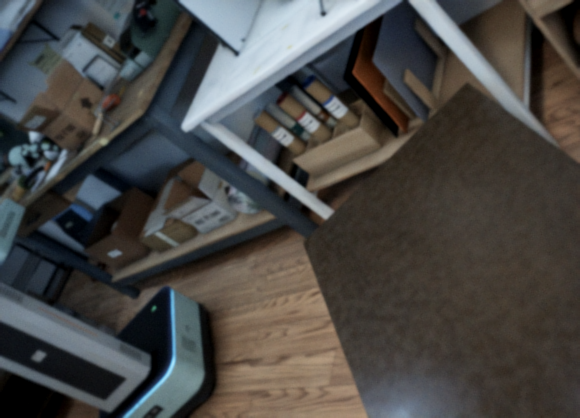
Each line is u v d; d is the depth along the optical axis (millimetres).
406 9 1916
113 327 3540
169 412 2300
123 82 2459
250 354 2305
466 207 1211
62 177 2434
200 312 2617
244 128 2952
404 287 1220
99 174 3558
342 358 1902
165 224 2820
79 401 3318
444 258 1179
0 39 2728
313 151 2097
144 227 3031
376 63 1693
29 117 2285
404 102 1890
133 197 3215
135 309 3435
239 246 2877
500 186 1171
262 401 2090
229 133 2007
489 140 1269
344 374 1856
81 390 2208
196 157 2134
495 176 1197
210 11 1874
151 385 2213
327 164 2139
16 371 2106
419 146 1447
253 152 2058
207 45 2543
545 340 921
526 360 927
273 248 2619
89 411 3144
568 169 1068
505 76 1704
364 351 1206
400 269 1258
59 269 5085
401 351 1131
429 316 1126
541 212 1061
